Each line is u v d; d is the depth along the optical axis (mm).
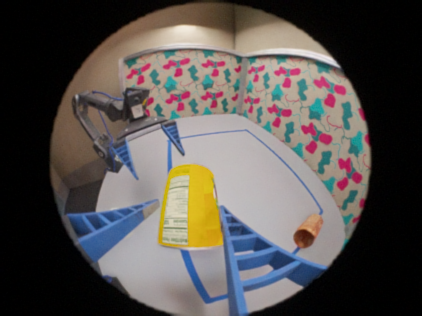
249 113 799
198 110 802
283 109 463
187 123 691
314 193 247
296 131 424
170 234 61
